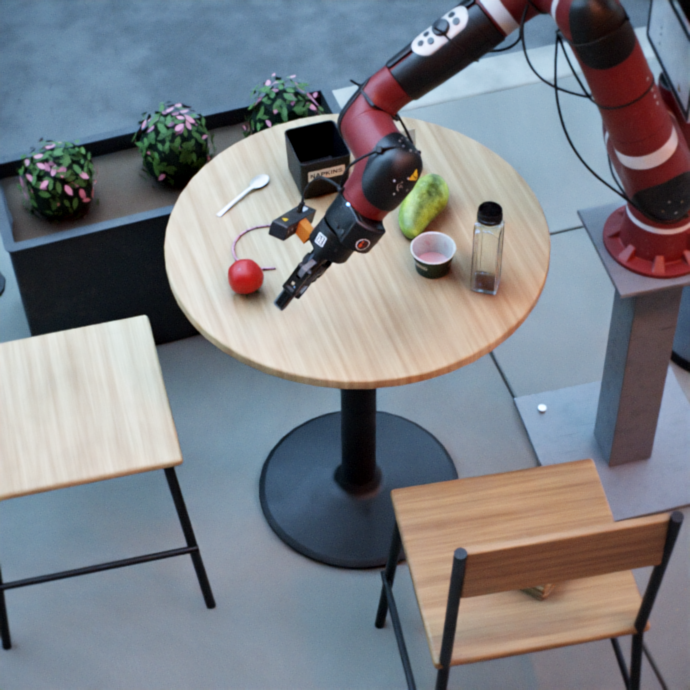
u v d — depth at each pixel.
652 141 2.719
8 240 3.562
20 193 3.729
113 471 3.091
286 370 2.876
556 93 2.702
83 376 3.247
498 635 2.844
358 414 3.405
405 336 2.925
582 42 2.581
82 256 3.628
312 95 3.888
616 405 3.522
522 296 2.987
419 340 2.919
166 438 3.141
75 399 3.208
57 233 3.574
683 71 2.843
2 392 3.221
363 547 3.506
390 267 3.038
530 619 2.864
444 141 3.269
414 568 2.940
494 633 2.847
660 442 3.700
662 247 3.160
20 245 3.551
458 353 2.897
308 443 3.692
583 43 2.582
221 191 3.179
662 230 3.132
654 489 3.612
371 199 2.688
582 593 2.898
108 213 3.677
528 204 3.147
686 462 3.661
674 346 3.860
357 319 2.953
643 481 3.628
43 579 3.245
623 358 3.420
